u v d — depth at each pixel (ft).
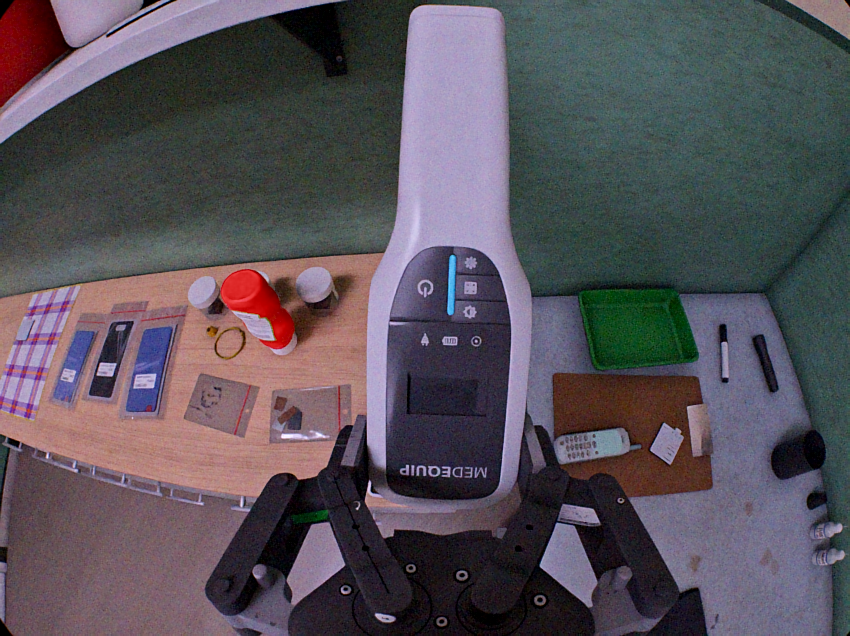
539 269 2.262
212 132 1.361
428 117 0.437
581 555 1.676
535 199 1.778
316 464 1.540
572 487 0.419
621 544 0.314
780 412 1.922
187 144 1.391
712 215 1.775
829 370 1.698
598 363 2.222
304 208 1.806
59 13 0.501
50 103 0.474
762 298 2.400
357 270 2.055
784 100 1.061
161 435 1.604
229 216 1.810
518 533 0.328
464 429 0.480
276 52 1.100
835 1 0.549
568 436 1.938
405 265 0.457
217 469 1.524
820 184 1.410
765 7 0.736
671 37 0.984
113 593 3.364
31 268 1.971
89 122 1.154
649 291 2.333
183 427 1.628
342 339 1.845
